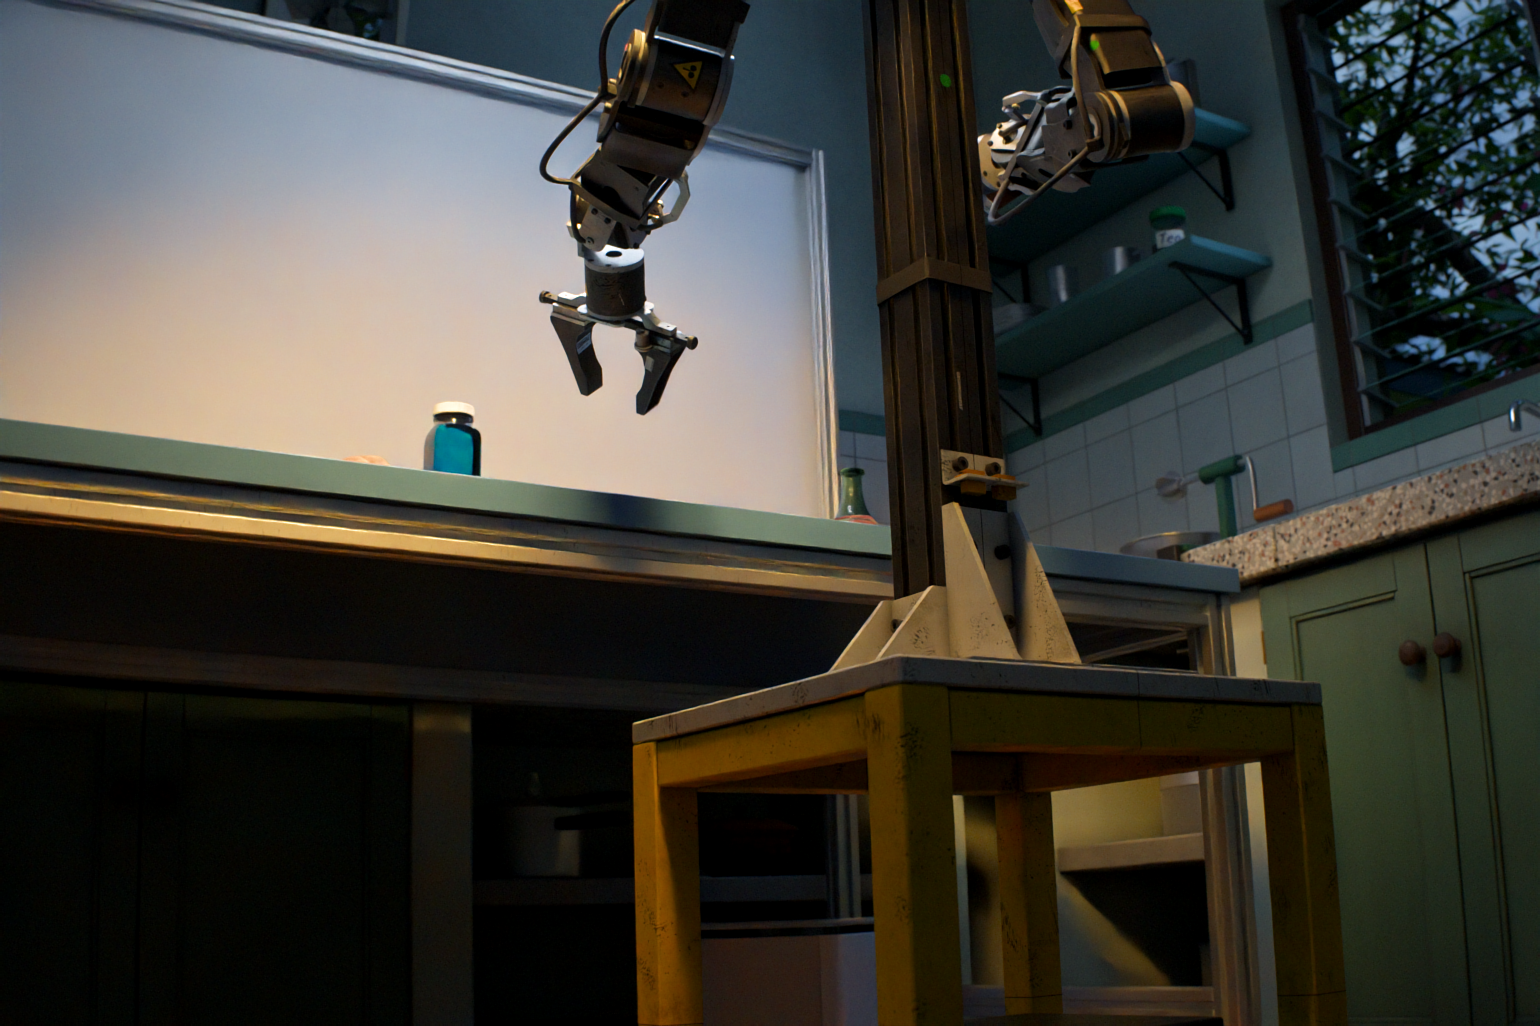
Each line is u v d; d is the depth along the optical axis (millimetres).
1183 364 3265
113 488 1205
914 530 1098
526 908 2813
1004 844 1243
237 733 2181
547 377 2441
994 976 3410
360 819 2247
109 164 2138
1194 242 2952
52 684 2060
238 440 2153
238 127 2259
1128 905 2759
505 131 2506
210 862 2120
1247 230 3146
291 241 2265
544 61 3395
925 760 836
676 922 1043
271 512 1281
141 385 2095
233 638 1927
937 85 1174
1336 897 996
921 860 819
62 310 2057
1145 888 2789
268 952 2129
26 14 2116
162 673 1972
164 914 2062
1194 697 964
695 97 1203
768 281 2714
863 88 3852
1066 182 1386
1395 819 2017
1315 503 2908
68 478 1187
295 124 2310
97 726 2081
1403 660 1991
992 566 1080
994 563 1081
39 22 2124
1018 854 1228
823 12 3849
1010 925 1225
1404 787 2011
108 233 2116
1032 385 3706
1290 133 3076
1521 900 1825
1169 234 3109
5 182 2050
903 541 1116
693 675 2311
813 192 2785
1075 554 1723
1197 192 3287
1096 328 3379
